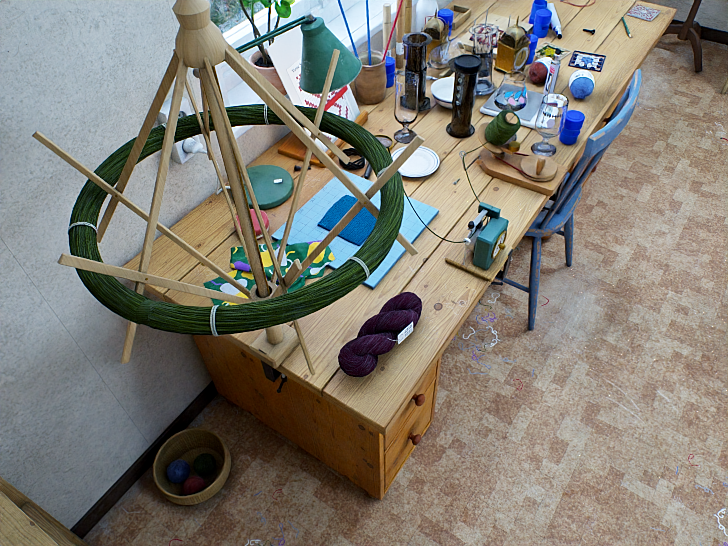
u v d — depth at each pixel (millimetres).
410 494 1762
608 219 2513
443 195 1510
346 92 1668
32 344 1281
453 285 1311
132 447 1744
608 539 1662
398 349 1202
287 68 1471
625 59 1925
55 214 1195
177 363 1759
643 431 1873
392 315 1169
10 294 1184
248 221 934
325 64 1226
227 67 1591
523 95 1538
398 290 1306
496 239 1266
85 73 1122
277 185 1518
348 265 786
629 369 2024
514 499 1743
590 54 1953
